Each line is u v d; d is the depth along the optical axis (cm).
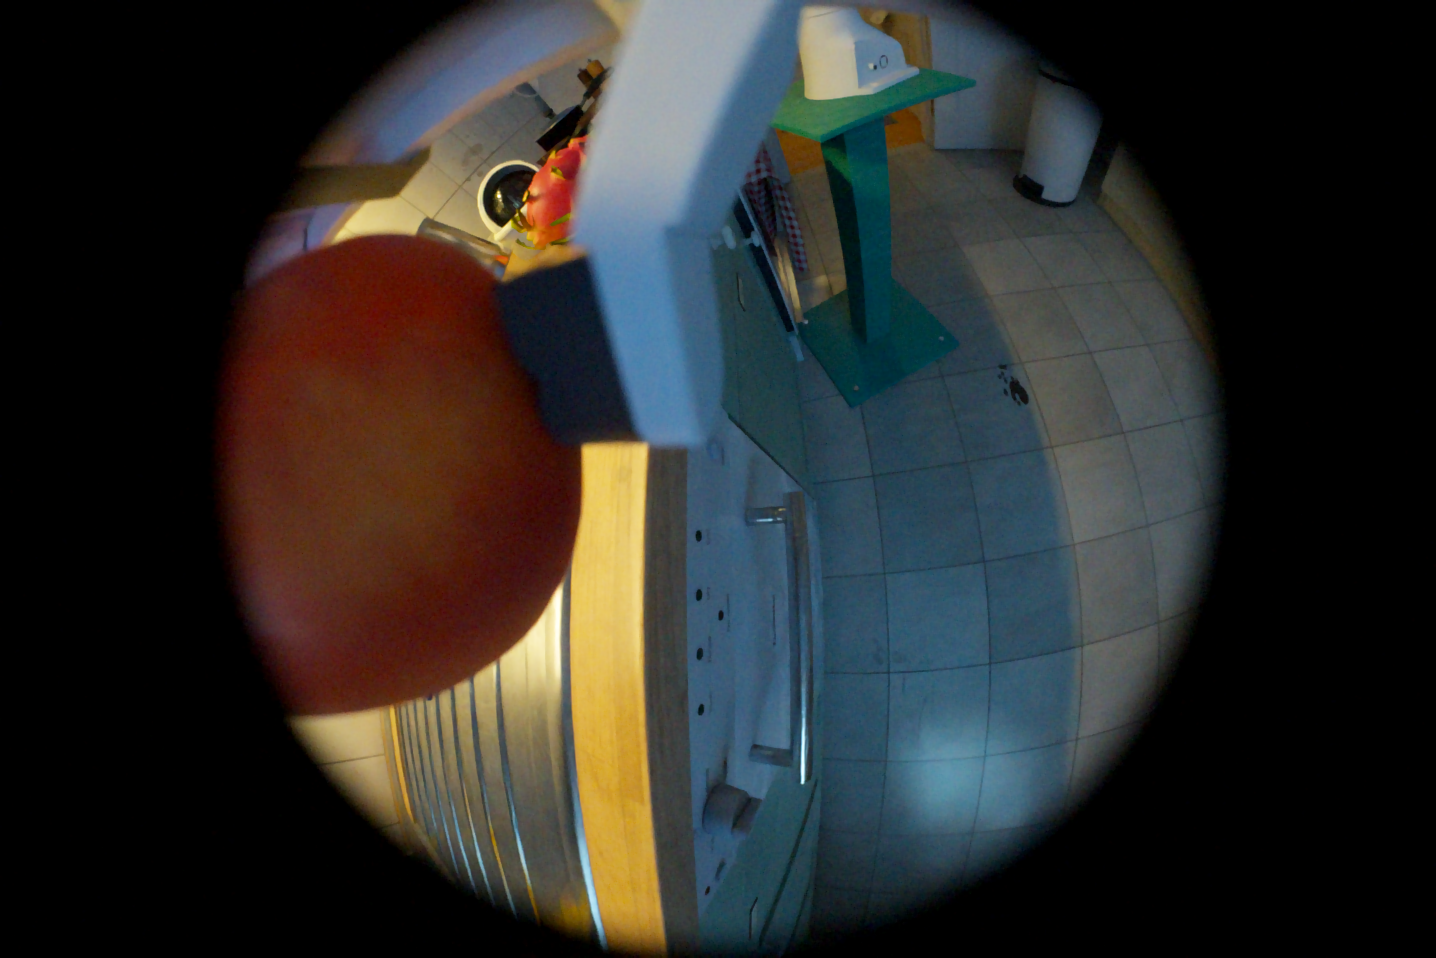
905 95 27.4
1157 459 46.4
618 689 10.8
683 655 13.1
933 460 83.0
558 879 7.9
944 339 89.2
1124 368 56.8
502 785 12.2
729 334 36.8
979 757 49.7
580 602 12.9
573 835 8.6
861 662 74.9
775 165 140.6
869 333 96.1
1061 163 60.1
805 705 22.2
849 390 99.9
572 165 20.5
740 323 42.5
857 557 85.2
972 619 65.2
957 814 44.5
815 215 132.6
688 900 7.4
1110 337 60.6
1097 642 44.7
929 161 112.3
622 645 11.3
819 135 31.2
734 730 20.1
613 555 12.8
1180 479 40.5
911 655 69.6
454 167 46.2
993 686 56.0
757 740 24.6
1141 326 54.0
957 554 72.6
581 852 8.2
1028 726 46.6
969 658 62.0
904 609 74.7
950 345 87.8
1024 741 45.3
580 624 12.5
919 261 101.7
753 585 29.8
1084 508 57.3
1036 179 74.8
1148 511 45.5
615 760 9.7
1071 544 57.0
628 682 10.7
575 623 12.7
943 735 57.1
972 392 82.1
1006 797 40.2
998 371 79.4
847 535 88.4
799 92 39.1
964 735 54.4
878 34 23.4
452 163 45.5
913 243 104.9
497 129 55.1
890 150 125.7
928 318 93.5
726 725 19.1
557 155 20.2
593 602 12.6
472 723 14.5
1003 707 52.4
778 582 38.4
